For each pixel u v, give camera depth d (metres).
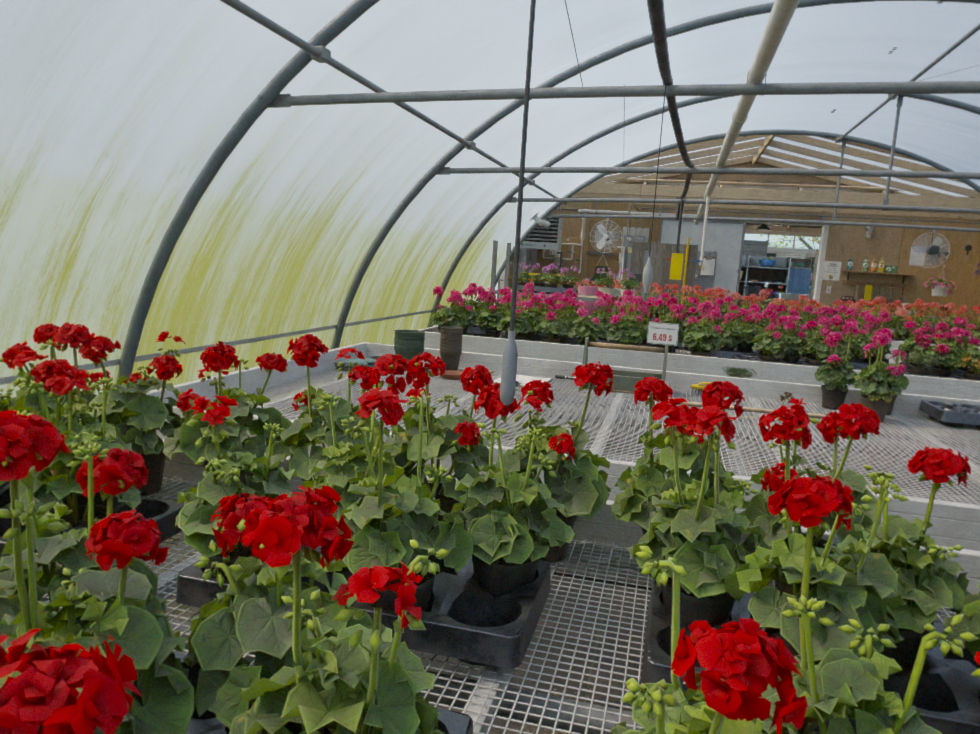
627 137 7.787
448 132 4.600
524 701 1.008
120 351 3.395
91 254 2.941
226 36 2.632
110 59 2.347
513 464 1.331
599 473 1.444
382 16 3.133
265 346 4.680
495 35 3.858
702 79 6.157
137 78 2.500
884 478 0.972
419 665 0.633
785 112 7.729
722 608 1.052
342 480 1.155
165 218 3.204
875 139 8.434
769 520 1.227
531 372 3.647
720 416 0.992
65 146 2.484
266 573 0.740
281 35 2.676
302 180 3.940
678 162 11.119
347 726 0.541
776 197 9.475
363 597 0.510
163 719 0.653
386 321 6.608
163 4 2.307
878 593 0.861
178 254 3.446
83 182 2.666
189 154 3.041
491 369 3.696
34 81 2.200
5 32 2.008
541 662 2.449
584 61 4.862
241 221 3.731
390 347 3.813
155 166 2.924
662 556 1.059
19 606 0.742
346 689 0.570
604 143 7.664
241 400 1.501
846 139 8.560
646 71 5.548
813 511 0.603
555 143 6.703
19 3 1.967
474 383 1.408
